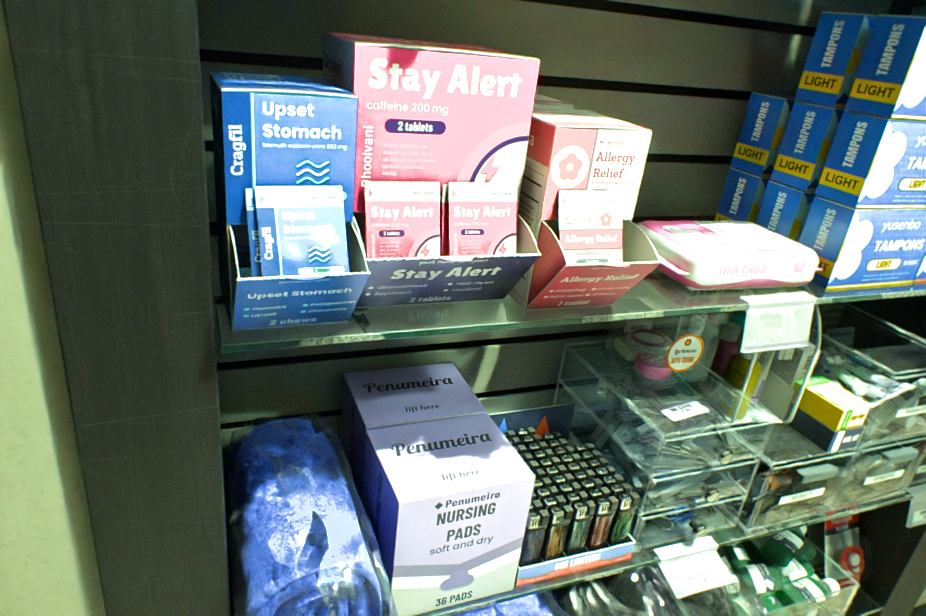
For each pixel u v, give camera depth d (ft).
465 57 1.437
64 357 1.282
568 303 1.724
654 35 2.284
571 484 2.238
